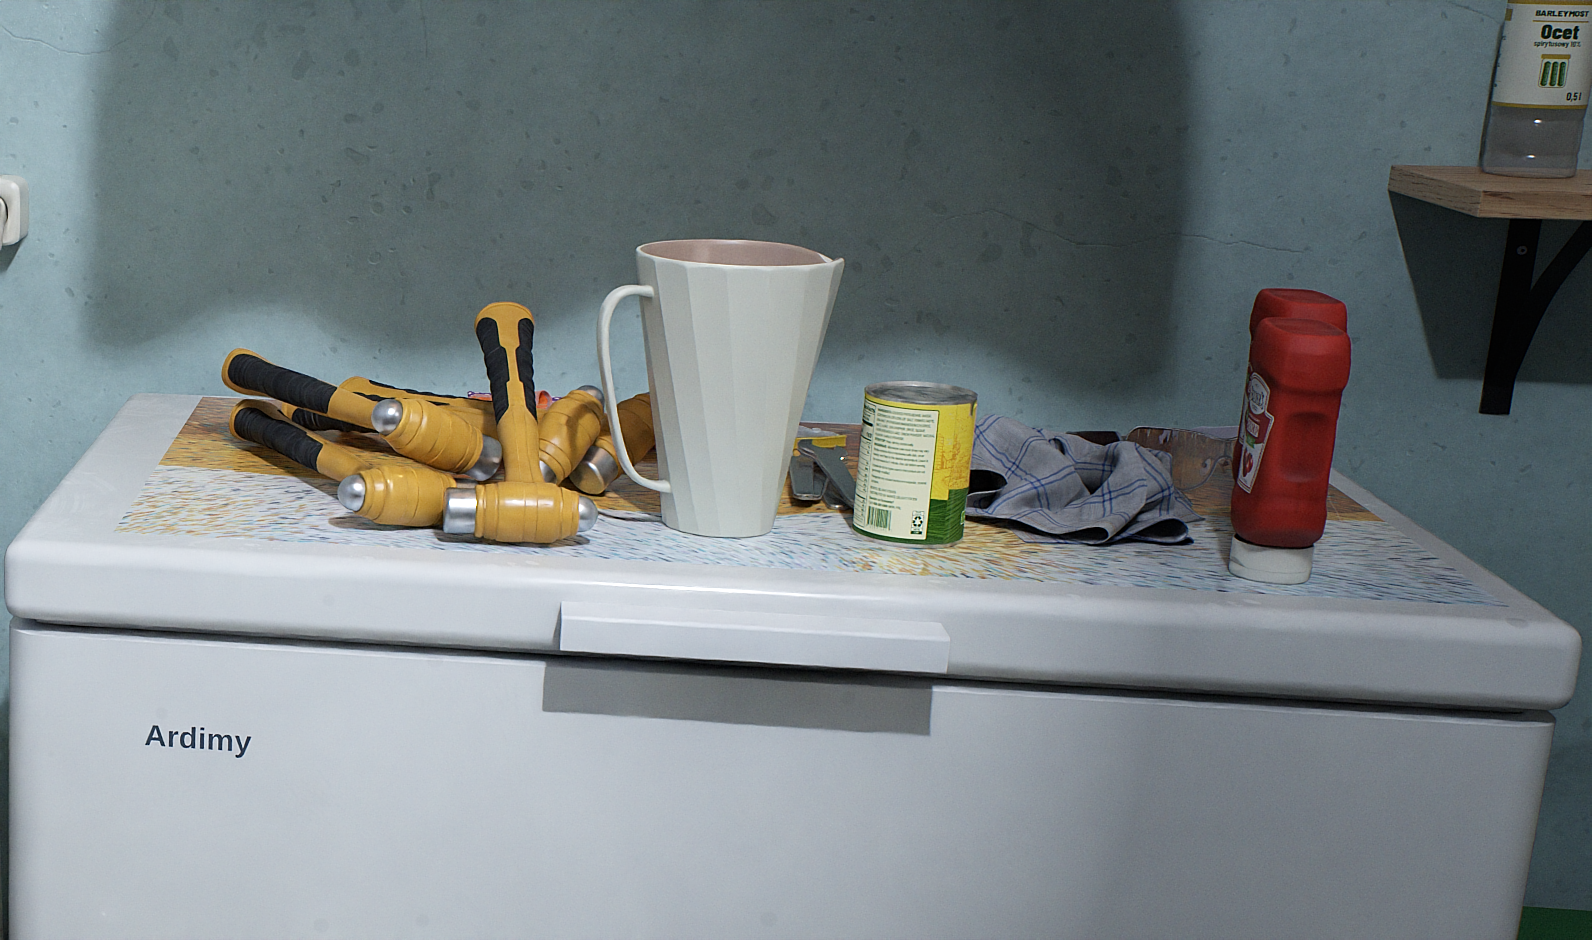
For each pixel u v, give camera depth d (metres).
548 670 1.571
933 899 1.562
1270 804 1.505
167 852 1.655
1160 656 1.491
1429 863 1.496
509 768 1.593
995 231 2.071
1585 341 2.005
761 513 1.635
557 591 1.553
